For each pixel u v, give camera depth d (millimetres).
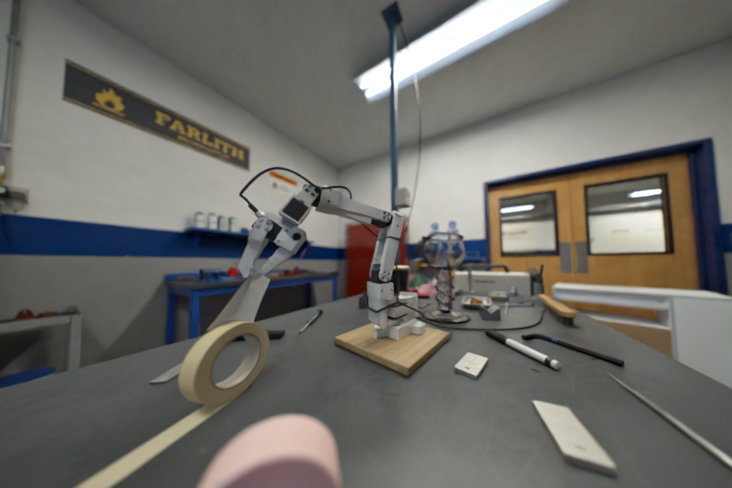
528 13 1286
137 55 1462
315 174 3010
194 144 1737
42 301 1118
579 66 1681
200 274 1423
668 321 1193
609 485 128
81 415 190
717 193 1467
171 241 1591
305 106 2088
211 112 1858
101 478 134
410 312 395
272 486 85
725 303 1036
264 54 1567
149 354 319
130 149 1419
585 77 1782
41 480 133
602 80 1813
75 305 1146
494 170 2242
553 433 161
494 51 1557
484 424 176
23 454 151
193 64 1641
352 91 1910
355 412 192
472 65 1666
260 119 2271
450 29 1378
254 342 247
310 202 274
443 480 131
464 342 358
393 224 348
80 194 1235
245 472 82
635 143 1696
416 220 2706
